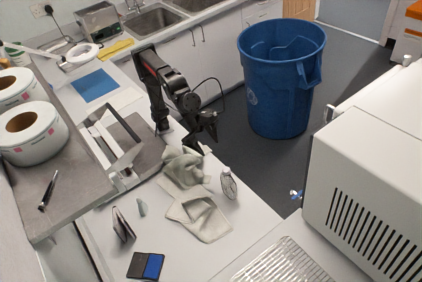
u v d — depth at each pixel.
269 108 2.335
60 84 1.945
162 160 1.309
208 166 1.310
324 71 3.126
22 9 2.165
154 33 2.237
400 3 2.938
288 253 1.007
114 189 0.653
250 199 1.169
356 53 3.259
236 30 2.657
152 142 1.394
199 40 2.487
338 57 3.257
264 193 2.239
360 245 0.852
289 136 2.518
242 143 2.608
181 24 2.283
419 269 0.708
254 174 2.369
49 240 0.721
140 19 2.532
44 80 0.981
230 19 2.555
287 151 2.477
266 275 0.970
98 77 1.931
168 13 2.517
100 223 1.193
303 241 1.027
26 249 0.563
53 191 0.670
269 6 2.735
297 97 2.244
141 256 1.072
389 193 0.660
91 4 2.402
